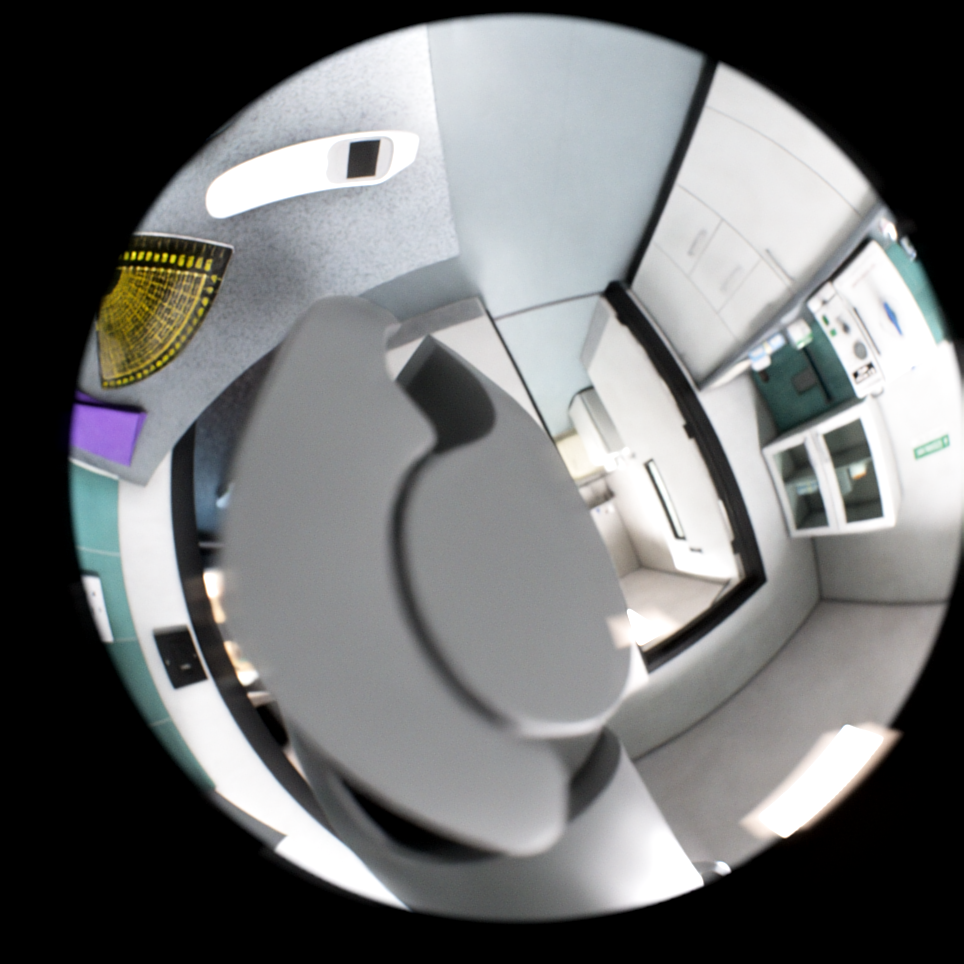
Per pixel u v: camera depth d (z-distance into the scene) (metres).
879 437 0.495
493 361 1.246
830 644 0.717
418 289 1.137
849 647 0.550
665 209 0.900
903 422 0.383
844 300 0.363
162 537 0.178
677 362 1.442
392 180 0.118
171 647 0.107
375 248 0.172
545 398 3.126
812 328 0.827
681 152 0.577
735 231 0.650
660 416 1.675
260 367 0.975
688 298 1.151
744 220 0.571
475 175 0.664
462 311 1.309
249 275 0.116
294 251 0.128
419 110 0.066
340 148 0.059
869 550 0.694
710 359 1.220
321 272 0.163
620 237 1.192
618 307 1.616
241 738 0.130
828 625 0.857
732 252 0.738
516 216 0.926
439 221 0.175
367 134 0.057
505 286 1.355
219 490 1.529
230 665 0.213
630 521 4.642
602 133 0.528
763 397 1.429
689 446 1.491
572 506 0.058
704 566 1.696
